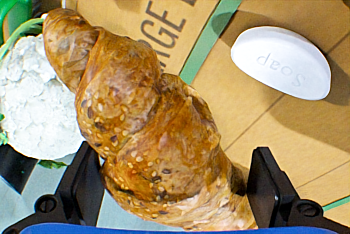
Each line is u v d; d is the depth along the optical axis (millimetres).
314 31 234
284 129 343
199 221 120
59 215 66
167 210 102
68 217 73
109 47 82
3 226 359
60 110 211
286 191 105
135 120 88
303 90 250
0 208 373
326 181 419
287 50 225
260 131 355
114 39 86
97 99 78
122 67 82
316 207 104
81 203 83
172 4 235
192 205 105
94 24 263
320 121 320
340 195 447
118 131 86
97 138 86
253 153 134
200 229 128
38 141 204
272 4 222
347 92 279
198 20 245
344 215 507
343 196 448
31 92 176
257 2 222
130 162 88
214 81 303
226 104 328
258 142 374
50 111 199
